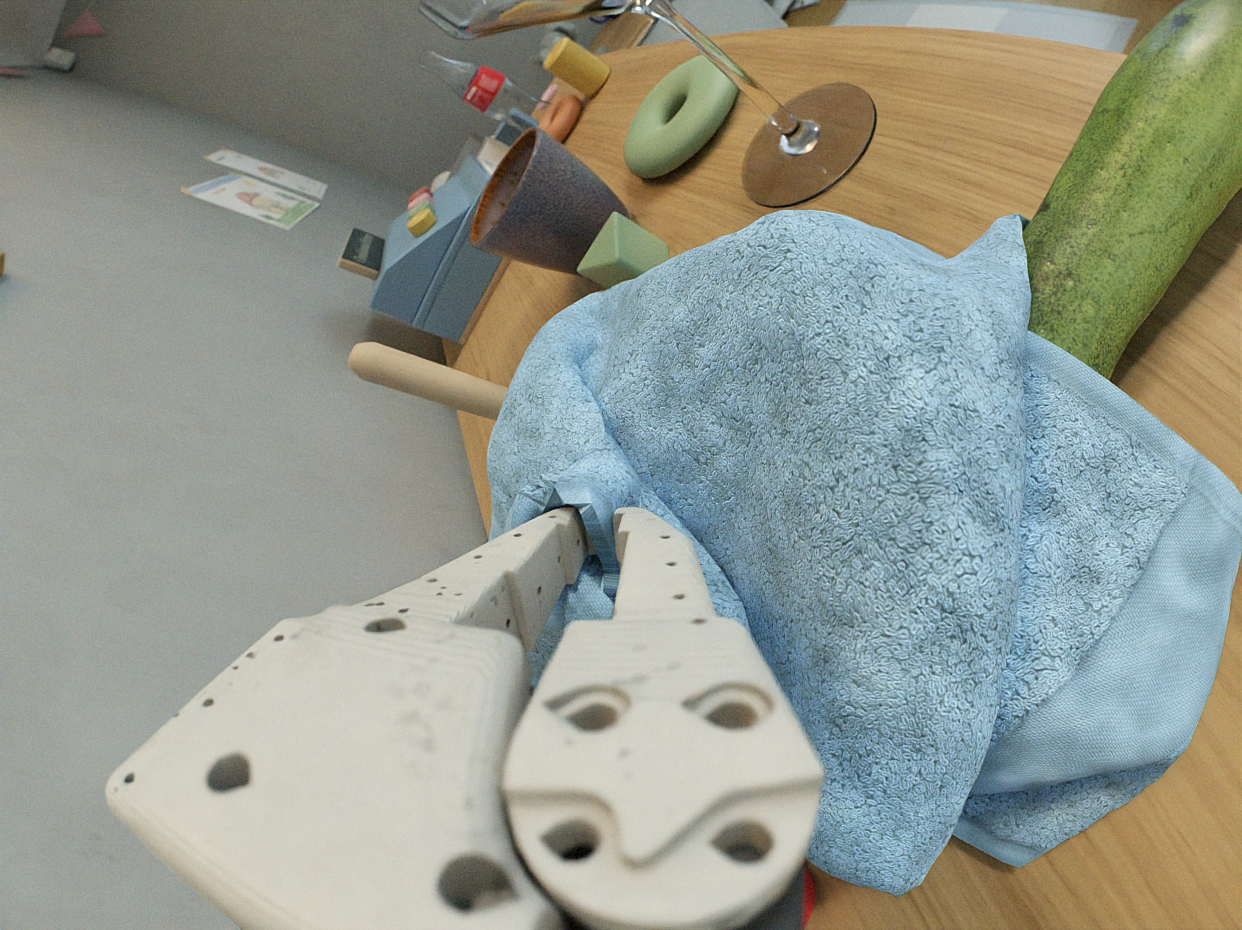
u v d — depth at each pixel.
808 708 0.094
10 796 0.087
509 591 0.082
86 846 0.099
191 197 0.588
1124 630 0.066
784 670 0.104
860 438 0.081
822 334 0.087
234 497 0.281
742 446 0.111
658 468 0.129
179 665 0.184
